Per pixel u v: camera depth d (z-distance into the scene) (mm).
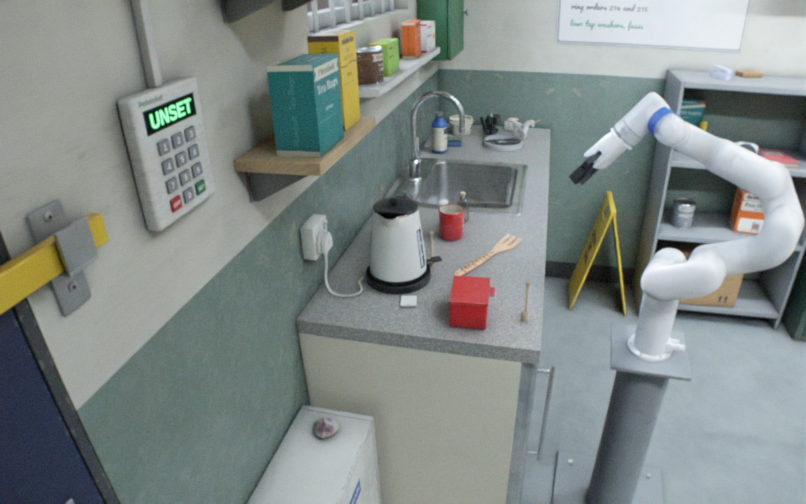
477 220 1844
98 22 653
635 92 2654
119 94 707
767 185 1166
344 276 1540
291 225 1292
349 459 1269
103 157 691
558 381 2437
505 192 2363
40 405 617
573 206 3013
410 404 1397
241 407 1118
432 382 1344
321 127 990
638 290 2910
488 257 1600
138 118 710
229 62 963
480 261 1572
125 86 716
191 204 850
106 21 666
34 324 603
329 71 1002
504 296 1427
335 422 1340
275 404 1280
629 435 1586
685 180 2789
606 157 1397
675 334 1570
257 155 1029
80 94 640
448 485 1514
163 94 755
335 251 1598
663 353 1479
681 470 1952
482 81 2820
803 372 2388
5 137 546
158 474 852
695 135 1346
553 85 2741
